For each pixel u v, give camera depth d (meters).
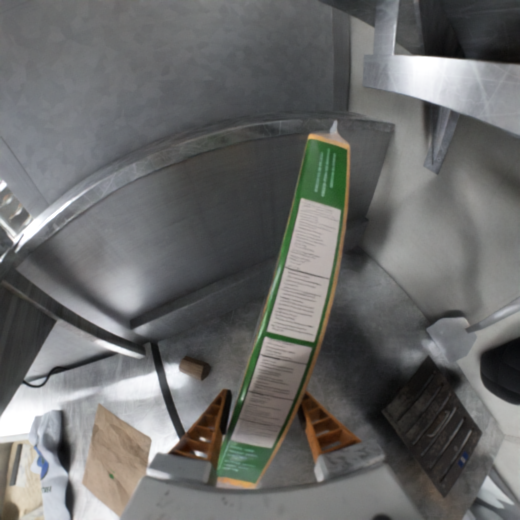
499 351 0.110
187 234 0.233
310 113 0.217
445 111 0.111
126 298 0.253
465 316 0.212
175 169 0.166
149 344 0.353
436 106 0.101
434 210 0.242
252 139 0.174
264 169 0.216
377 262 0.461
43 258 0.126
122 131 0.170
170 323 0.323
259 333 0.075
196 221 0.226
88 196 0.126
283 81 0.211
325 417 0.063
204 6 0.075
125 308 0.267
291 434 0.221
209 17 0.090
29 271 0.116
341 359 0.303
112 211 0.157
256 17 0.105
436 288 0.287
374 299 0.373
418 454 0.104
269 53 0.163
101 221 0.156
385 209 0.366
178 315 0.315
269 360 0.071
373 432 0.190
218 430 0.058
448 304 0.258
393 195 0.326
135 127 0.177
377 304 0.364
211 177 0.193
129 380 0.291
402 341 0.296
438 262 0.269
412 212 0.296
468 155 0.128
